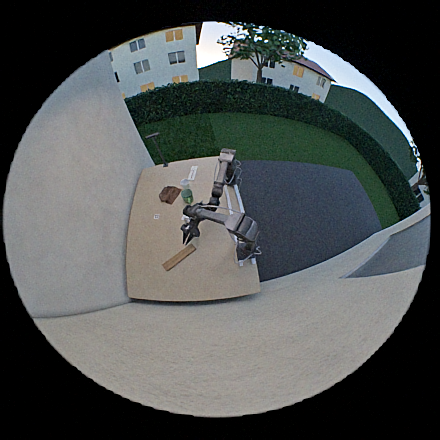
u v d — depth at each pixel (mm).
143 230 928
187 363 156
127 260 820
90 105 289
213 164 1219
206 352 215
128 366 84
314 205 1818
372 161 2712
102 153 617
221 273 794
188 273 794
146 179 1166
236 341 268
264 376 83
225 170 681
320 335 157
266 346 206
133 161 1106
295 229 1646
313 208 1792
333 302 302
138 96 2258
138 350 174
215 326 409
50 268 193
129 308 574
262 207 1803
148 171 1219
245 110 3626
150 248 867
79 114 247
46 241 206
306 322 262
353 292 273
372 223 1616
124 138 867
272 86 2372
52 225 257
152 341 250
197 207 600
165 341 266
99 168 617
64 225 339
